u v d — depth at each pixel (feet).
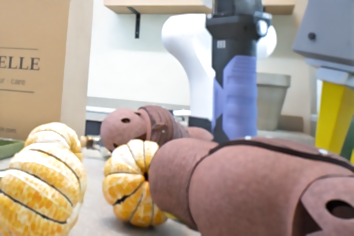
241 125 1.414
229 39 1.483
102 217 1.056
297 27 6.382
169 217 0.858
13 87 2.115
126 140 1.532
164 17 7.175
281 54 6.399
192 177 0.808
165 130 1.521
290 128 6.150
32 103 2.064
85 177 0.830
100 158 1.961
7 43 2.170
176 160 0.852
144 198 0.958
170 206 0.839
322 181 0.646
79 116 2.251
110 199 0.998
